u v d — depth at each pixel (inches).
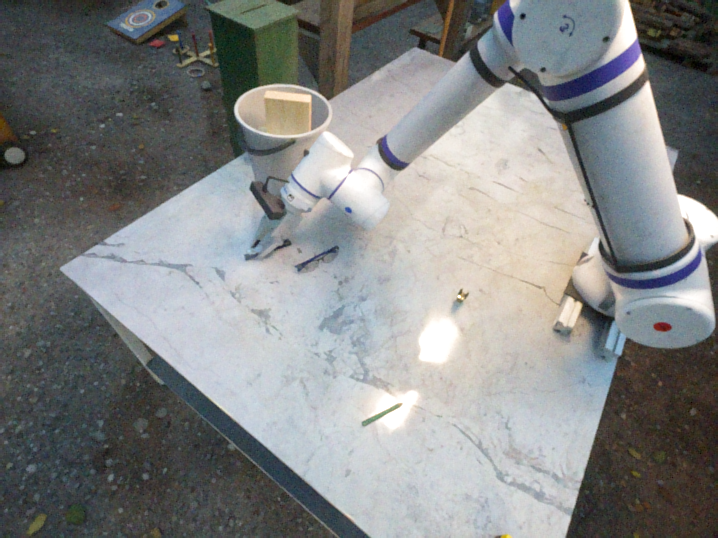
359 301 40.92
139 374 65.43
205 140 105.21
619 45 21.01
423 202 51.23
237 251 43.50
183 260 42.09
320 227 46.85
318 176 37.44
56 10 143.61
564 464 32.85
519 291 43.65
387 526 29.04
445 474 31.55
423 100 34.62
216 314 38.48
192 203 47.35
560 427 34.73
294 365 36.01
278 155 43.53
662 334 31.17
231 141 70.49
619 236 28.03
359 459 31.65
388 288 42.28
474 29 121.37
